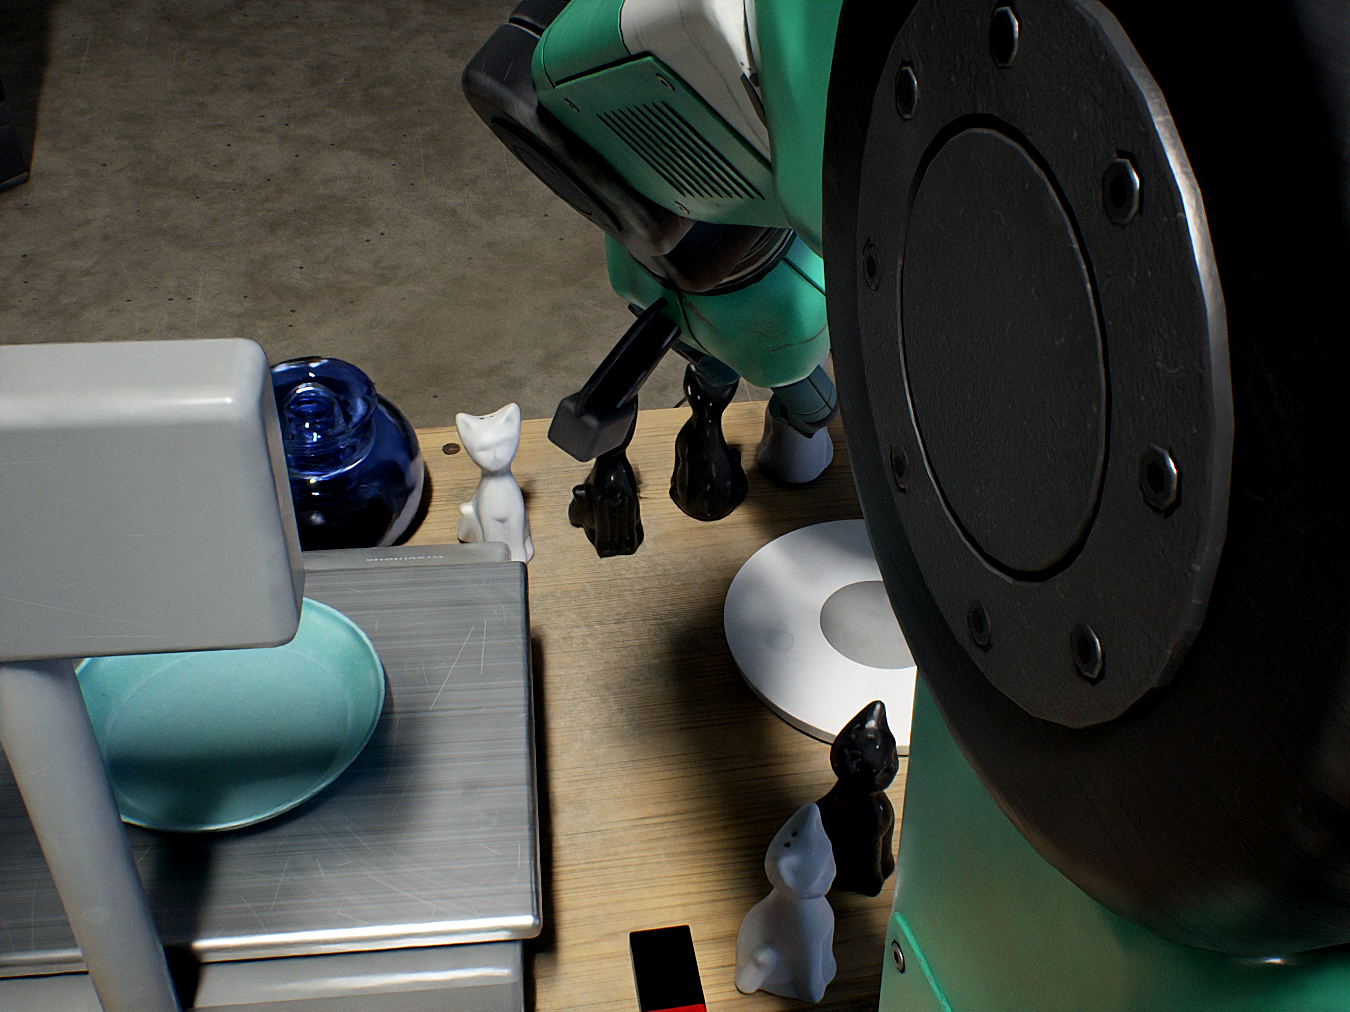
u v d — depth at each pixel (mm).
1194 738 109
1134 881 121
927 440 142
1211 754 107
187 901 669
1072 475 116
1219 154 95
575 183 394
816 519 1033
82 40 3463
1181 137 99
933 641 153
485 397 2512
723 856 824
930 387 139
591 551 1002
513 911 671
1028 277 118
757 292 510
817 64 192
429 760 732
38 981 659
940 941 191
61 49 3425
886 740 752
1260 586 98
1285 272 91
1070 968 155
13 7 3582
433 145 3149
